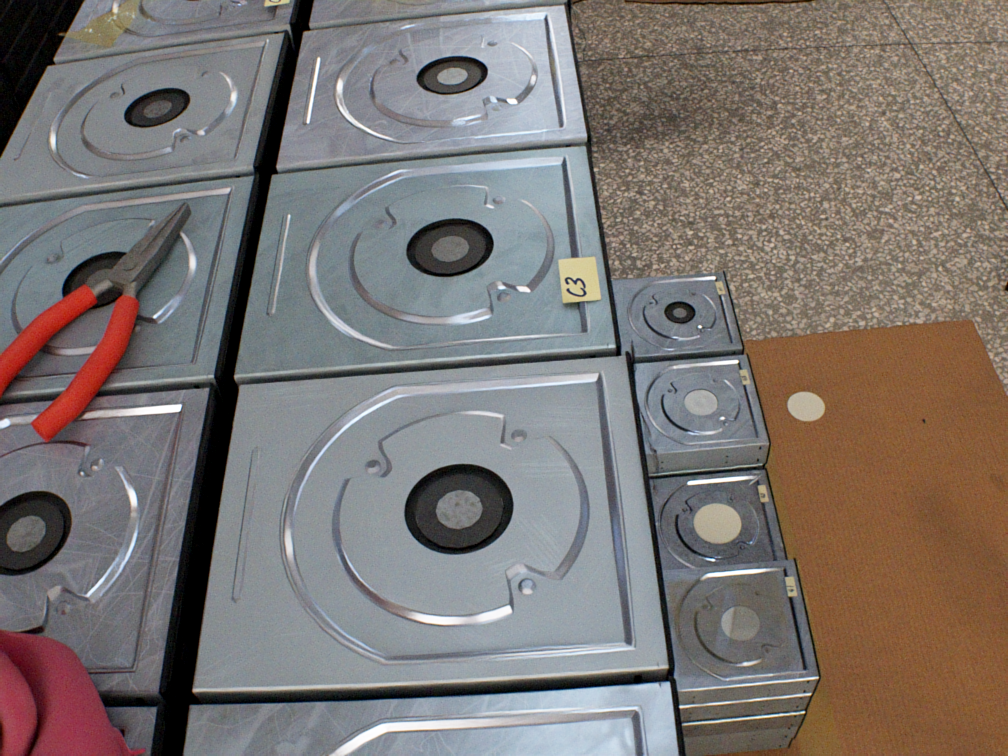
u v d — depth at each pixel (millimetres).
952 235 1750
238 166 558
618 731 336
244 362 460
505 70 597
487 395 438
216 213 536
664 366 1323
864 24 2226
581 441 418
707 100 2065
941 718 1186
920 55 2131
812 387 1546
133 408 447
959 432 1465
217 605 378
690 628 1082
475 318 468
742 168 1912
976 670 1221
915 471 1428
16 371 462
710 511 1222
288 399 443
